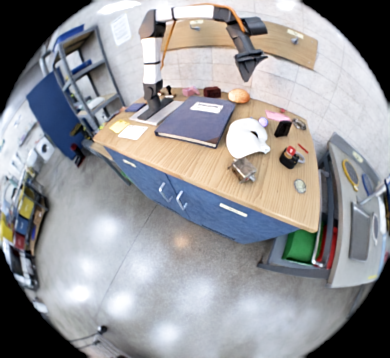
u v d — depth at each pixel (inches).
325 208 32.85
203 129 15.54
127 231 46.15
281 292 27.95
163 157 14.88
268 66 14.64
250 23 5.27
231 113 18.62
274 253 30.68
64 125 57.13
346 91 6.79
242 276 34.67
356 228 7.43
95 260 38.62
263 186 11.88
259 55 9.03
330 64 5.64
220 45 14.51
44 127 39.13
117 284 33.84
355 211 8.82
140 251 41.83
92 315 20.87
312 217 9.40
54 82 28.03
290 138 15.25
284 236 32.80
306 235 31.02
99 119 64.15
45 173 79.81
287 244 30.34
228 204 15.71
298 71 11.87
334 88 8.78
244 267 36.33
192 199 21.12
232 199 12.19
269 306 25.79
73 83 17.92
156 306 29.96
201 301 31.09
